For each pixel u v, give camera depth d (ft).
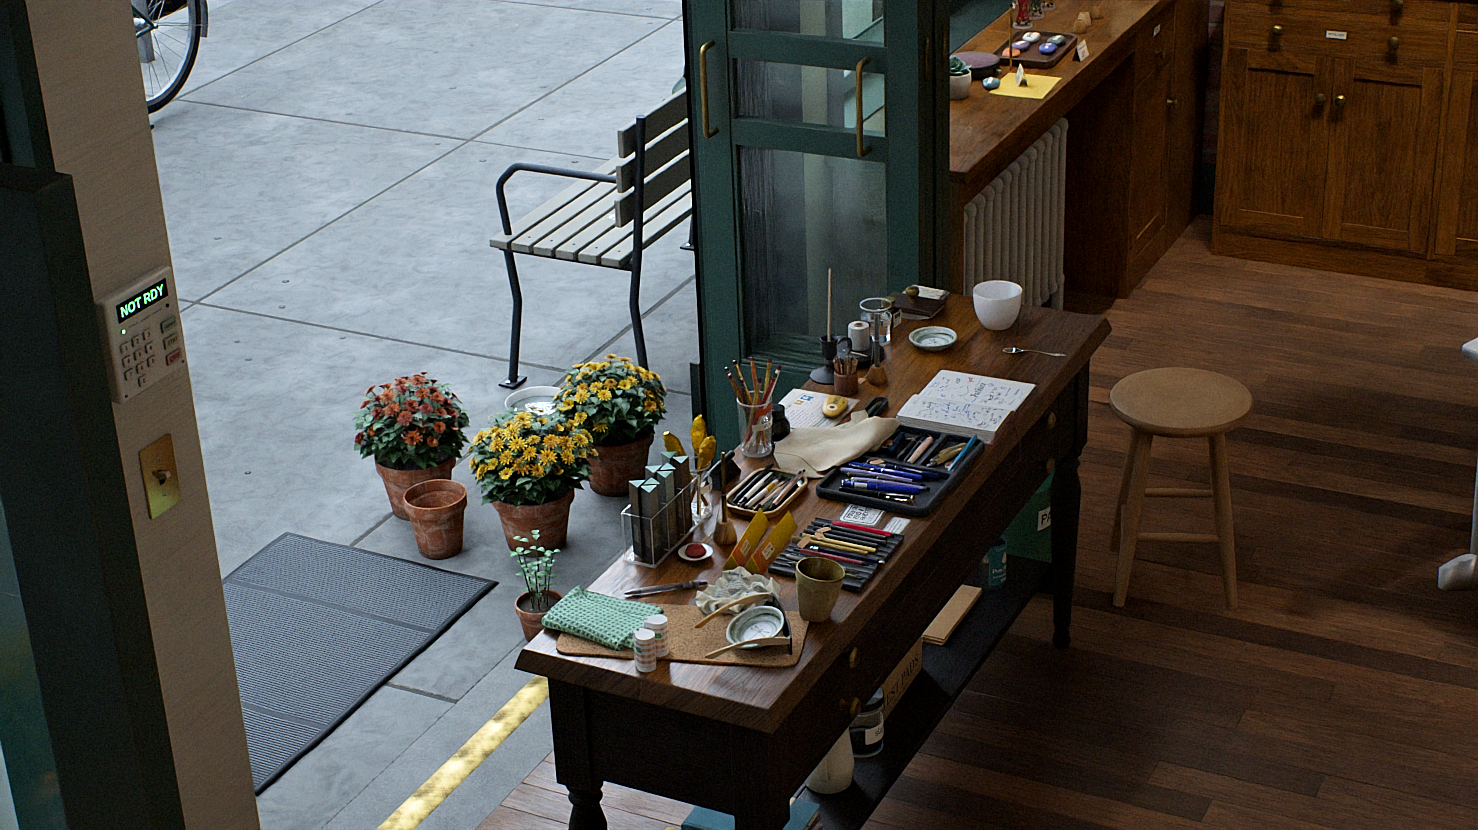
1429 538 17.872
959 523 14.060
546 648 12.277
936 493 13.507
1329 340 21.138
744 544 13.049
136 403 11.264
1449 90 21.262
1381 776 15.152
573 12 31.521
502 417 18.039
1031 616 17.112
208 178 26.289
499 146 26.815
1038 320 15.745
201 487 11.825
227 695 12.320
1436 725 15.640
